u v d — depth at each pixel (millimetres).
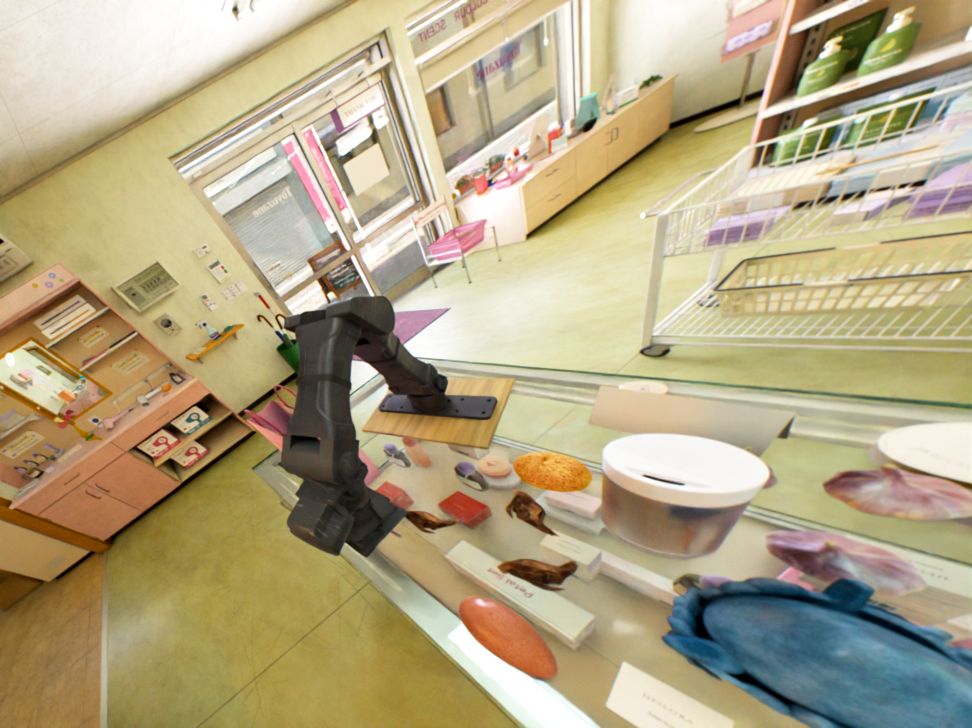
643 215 971
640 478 231
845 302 921
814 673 178
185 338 2253
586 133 2448
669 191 2076
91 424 2208
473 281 2487
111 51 1167
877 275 906
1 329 1623
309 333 342
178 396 1931
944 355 824
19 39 927
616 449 255
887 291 889
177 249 2010
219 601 1364
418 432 573
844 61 1155
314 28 1844
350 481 297
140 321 2089
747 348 1081
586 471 375
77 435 2199
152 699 1177
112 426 1921
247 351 2489
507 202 2450
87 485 1921
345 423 317
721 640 214
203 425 2198
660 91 2500
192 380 1911
